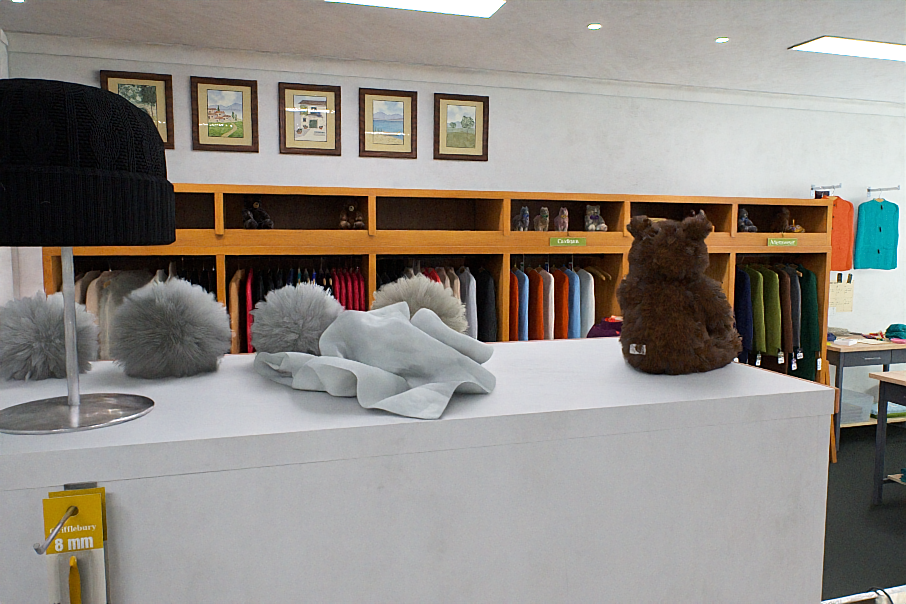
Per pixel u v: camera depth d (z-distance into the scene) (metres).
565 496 0.678
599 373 0.851
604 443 0.686
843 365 5.603
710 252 4.870
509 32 4.110
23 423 0.595
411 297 0.923
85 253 3.689
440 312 0.903
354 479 0.613
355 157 4.881
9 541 0.535
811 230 5.323
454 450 0.639
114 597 0.561
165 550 0.570
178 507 0.570
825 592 3.424
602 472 0.688
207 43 4.368
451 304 0.936
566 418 0.671
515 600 0.671
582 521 0.686
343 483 0.610
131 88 4.398
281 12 3.757
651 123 5.563
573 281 4.705
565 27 4.008
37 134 0.528
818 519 0.778
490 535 0.657
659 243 0.823
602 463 0.687
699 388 0.768
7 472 0.530
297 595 0.606
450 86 5.042
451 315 0.931
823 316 5.226
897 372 4.530
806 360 5.334
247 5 3.645
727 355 0.882
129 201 0.573
